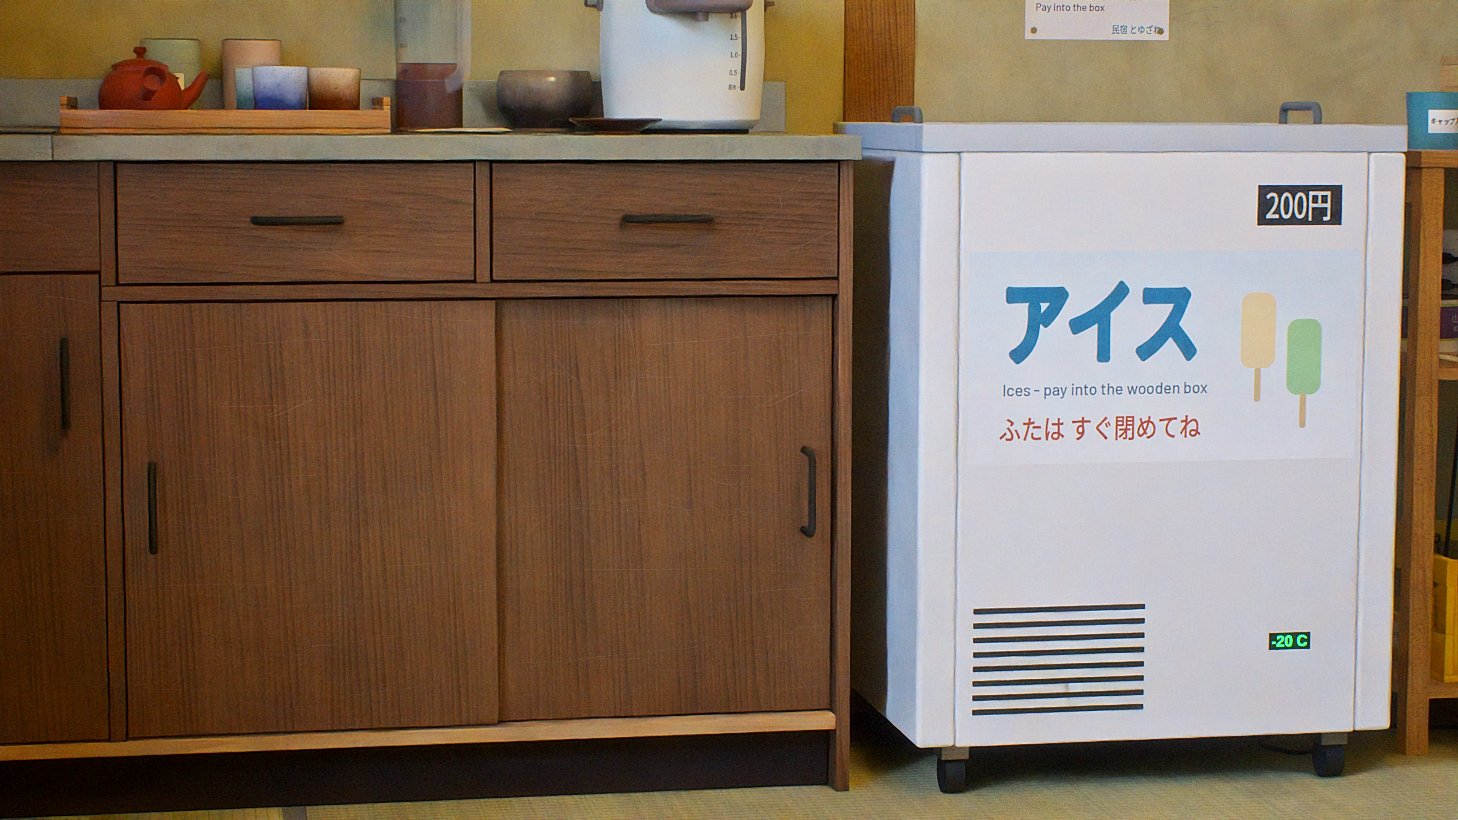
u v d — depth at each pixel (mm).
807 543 3513
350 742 3412
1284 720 3538
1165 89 3990
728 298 3462
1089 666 3482
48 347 3299
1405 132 3485
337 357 3366
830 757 3554
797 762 3557
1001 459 3435
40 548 3322
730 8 3434
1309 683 3539
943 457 3422
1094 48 3965
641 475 3466
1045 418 3440
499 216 3373
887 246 3559
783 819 3394
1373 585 3541
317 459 3375
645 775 3524
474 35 3808
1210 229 3453
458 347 3391
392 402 3384
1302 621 3529
